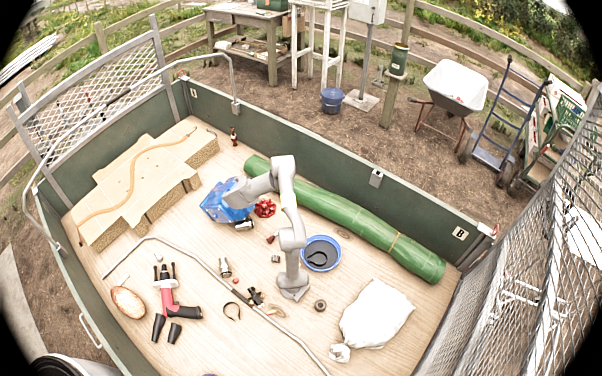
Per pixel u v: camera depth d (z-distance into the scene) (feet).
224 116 5.607
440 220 3.748
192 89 5.743
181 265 4.070
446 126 9.264
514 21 20.565
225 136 5.945
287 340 3.424
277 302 3.772
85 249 4.091
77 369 1.796
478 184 7.560
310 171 4.976
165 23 17.304
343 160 4.297
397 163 8.014
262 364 3.196
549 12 16.696
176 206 4.775
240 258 4.194
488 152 8.460
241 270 4.070
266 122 4.885
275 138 5.012
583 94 5.819
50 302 4.827
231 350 3.298
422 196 3.720
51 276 5.300
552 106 5.459
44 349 3.945
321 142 4.353
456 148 8.142
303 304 3.759
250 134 5.423
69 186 4.426
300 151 4.806
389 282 3.951
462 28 17.078
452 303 3.591
